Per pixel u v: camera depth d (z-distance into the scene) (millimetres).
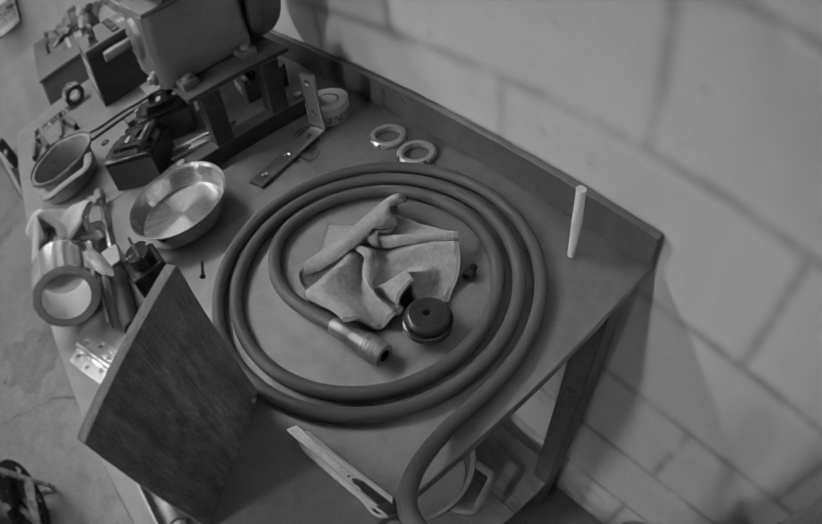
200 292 617
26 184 839
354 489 445
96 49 876
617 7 435
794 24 299
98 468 1335
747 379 566
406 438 486
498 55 600
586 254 611
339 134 794
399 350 549
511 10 538
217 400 440
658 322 653
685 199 512
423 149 754
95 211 743
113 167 730
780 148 383
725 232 490
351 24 784
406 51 726
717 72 394
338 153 764
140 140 709
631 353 735
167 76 683
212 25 684
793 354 484
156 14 606
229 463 465
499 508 1075
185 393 391
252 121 791
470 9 583
